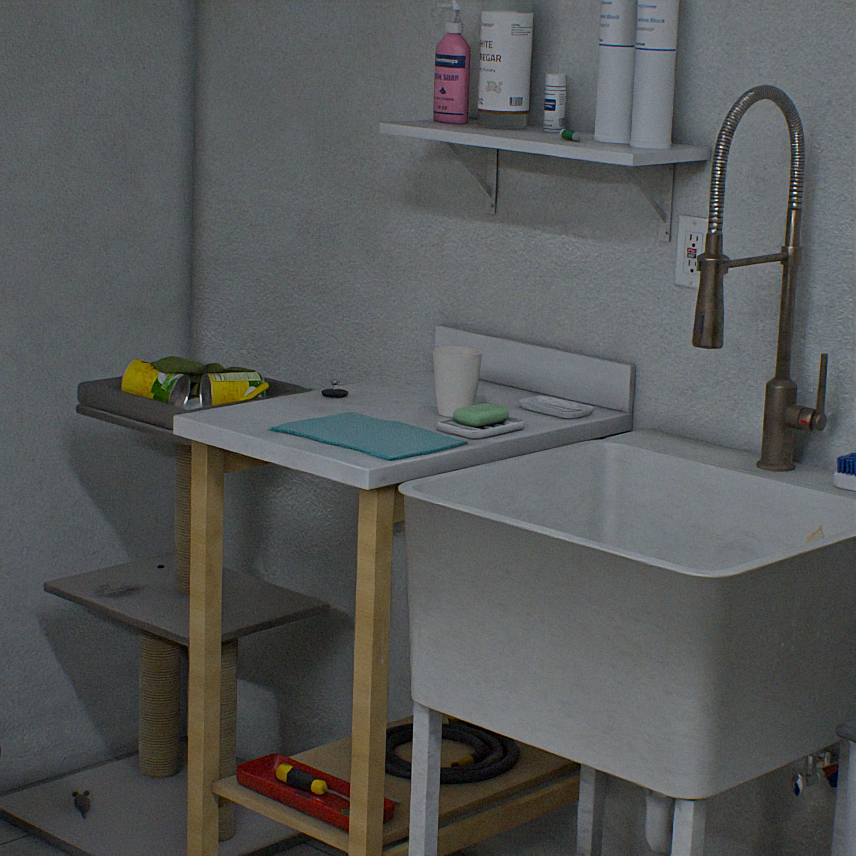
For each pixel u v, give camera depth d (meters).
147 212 4.242
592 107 3.590
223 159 4.241
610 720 2.950
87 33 4.060
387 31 3.888
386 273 3.974
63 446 4.197
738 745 2.922
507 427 3.430
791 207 3.269
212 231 4.292
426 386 3.757
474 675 3.118
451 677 3.152
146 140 4.208
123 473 4.319
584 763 3.000
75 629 4.301
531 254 3.726
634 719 2.920
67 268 4.126
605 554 2.901
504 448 3.393
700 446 3.482
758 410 3.443
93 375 4.219
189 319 4.371
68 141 4.074
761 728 2.956
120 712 4.427
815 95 3.289
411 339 3.953
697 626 2.822
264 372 4.243
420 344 3.939
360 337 4.044
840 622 3.045
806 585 2.954
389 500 3.240
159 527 4.413
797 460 3.404
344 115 3.993
